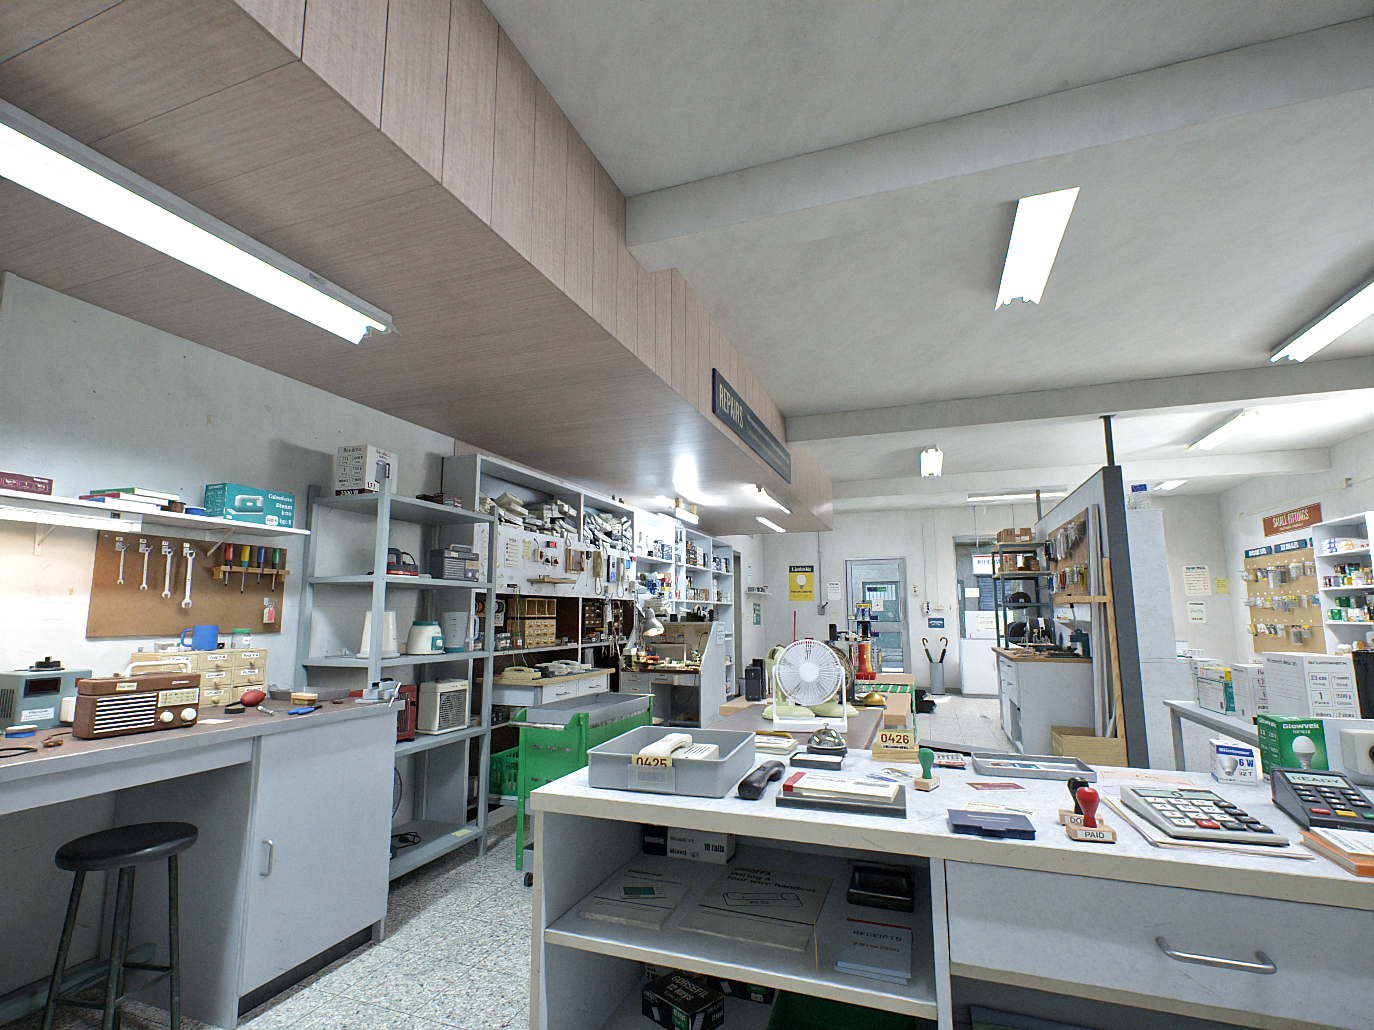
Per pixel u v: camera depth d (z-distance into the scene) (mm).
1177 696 4658
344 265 2023
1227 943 772
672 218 2612
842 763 1308
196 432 2584
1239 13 1877
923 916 1136
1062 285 3429
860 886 1222
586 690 4049
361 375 2954
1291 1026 750
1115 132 2080
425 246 1919
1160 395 4760
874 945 1004
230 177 1616
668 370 3073
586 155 2388
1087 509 5226
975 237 2992
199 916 2045
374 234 1858
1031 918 843
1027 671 5381
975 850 865
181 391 2539
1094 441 6527
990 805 1011
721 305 3648
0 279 2050
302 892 2165
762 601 11327
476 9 1805
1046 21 1902
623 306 2629
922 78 2104
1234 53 1991
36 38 1226
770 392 5078
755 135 2354
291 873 2132
